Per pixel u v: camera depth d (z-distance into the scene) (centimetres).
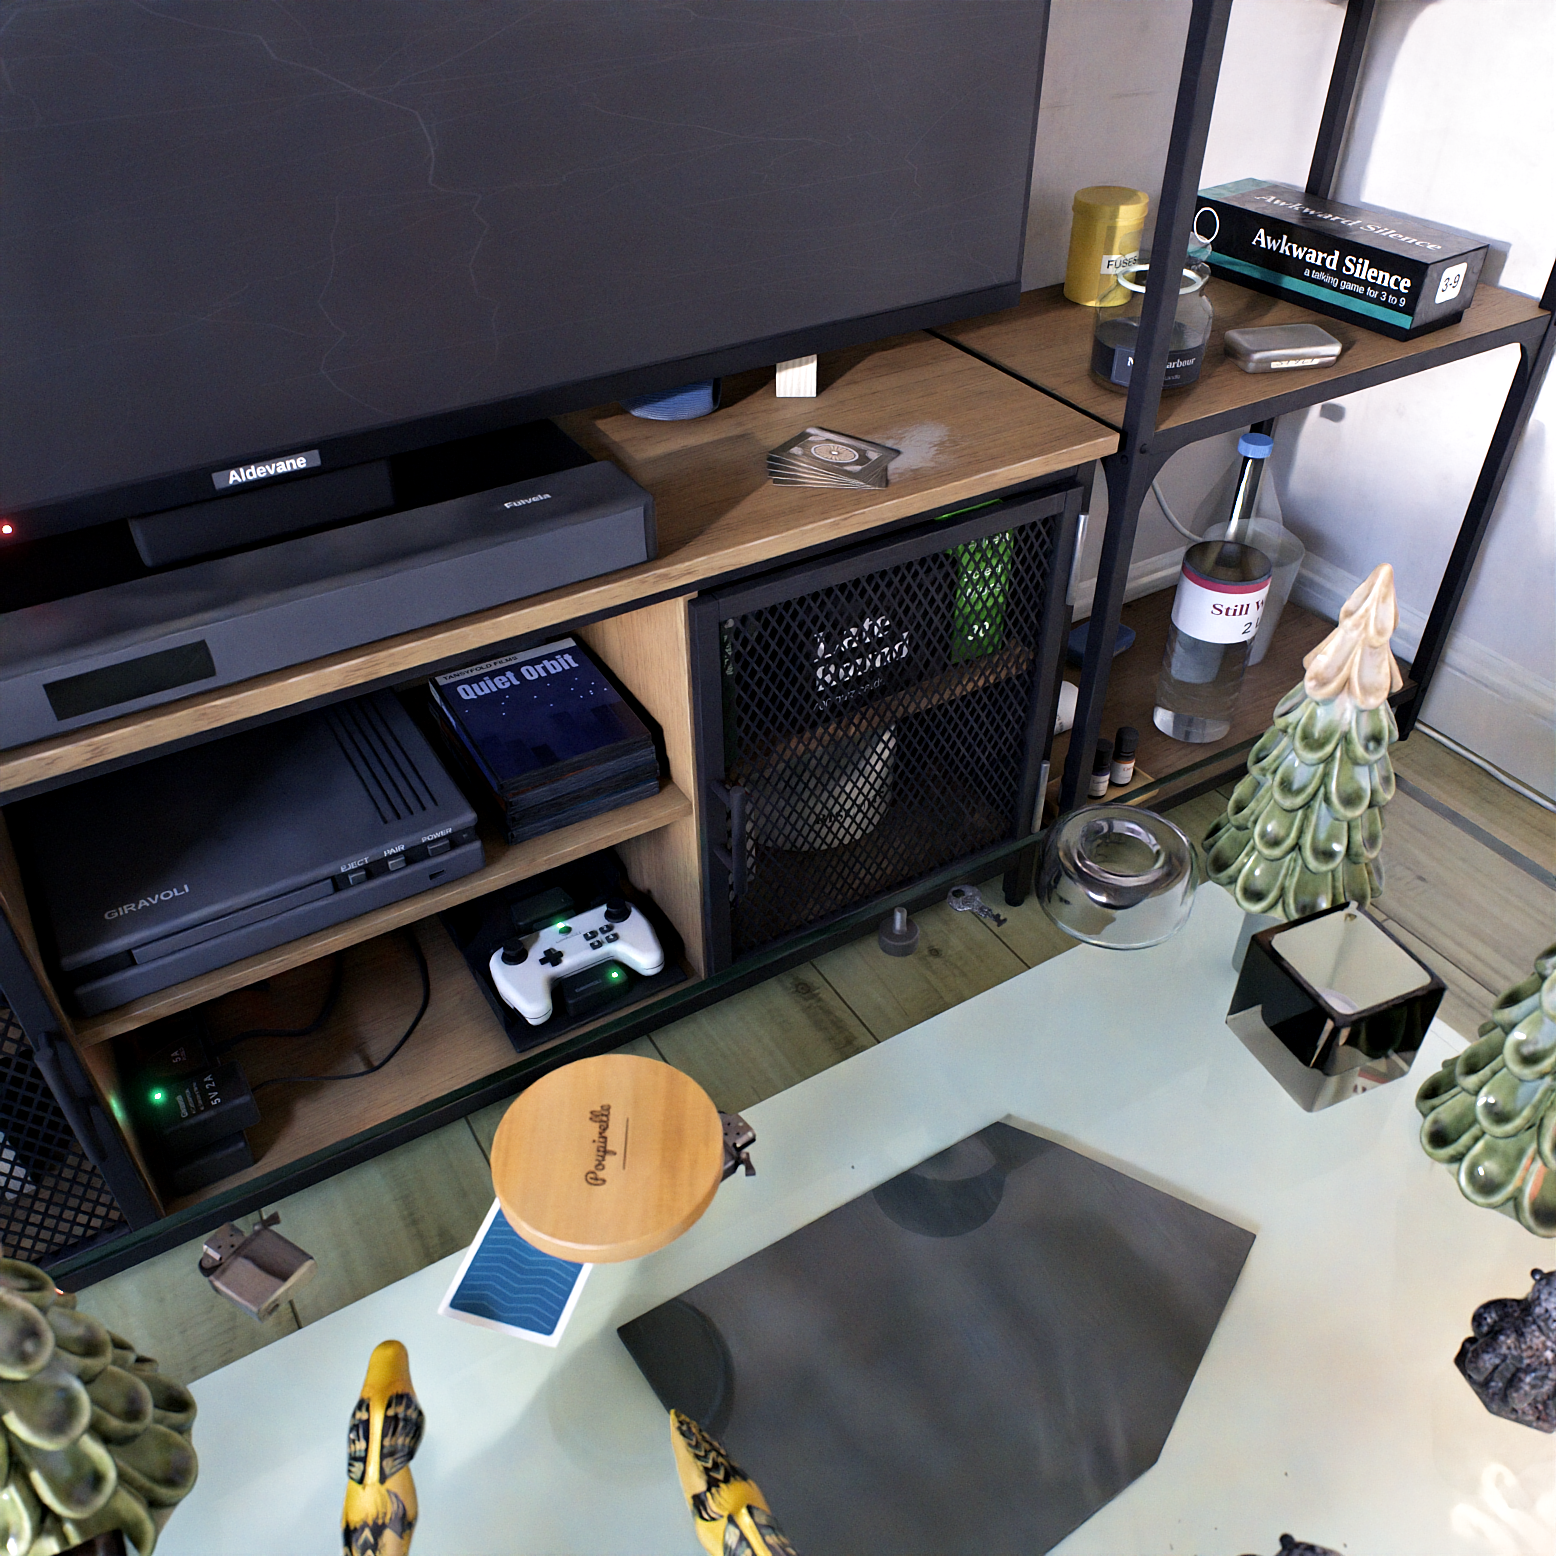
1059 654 127.1
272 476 89.8
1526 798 162.1
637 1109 60.4
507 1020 119.7
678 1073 62.0
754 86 92.9
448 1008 123.3
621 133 89.8
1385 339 130.9
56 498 83.6
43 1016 88.5
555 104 86.5
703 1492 55.3
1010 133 106.0
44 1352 50.6
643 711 115.3
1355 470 172.5
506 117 85.4
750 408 116.2
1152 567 181.9
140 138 75.6
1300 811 81.8
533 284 92.2
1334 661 77.8
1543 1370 57.4
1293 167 156.2
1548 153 139.4
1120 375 119.0
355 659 85.9
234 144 78.2
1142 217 133.4
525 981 120.2
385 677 89.9
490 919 131.2
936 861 138.7
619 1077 61.8
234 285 82.3
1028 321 135.0
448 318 90.4
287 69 77.6
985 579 114.7
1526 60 138.2
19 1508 51.6
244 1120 108.2
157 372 82.7
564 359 96.5
